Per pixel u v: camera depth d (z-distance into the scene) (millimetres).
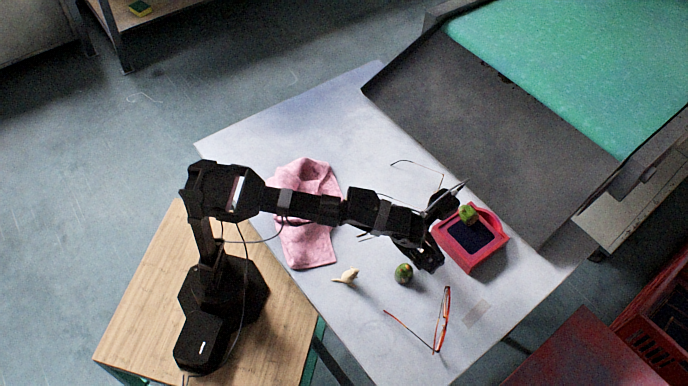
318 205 791
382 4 2698
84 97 2135
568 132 1080
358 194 794
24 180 1821
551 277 977
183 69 2275
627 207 1419
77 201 1769
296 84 2228
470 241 992
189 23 2522
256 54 2362
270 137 1194
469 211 991
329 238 1012
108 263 1612
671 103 1122
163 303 1102
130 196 1795
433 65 1259
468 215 996
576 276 1650
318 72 2289
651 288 1384
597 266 1678
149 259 1173
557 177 1048
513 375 1029
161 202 1784
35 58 2312
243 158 1148
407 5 2704
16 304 1497
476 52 1237
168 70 2268
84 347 1423
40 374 1362
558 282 970
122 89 2175
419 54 1286
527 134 1108
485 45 1229
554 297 1597
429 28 1273
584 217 1587
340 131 1216
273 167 1134
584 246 1027
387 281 961
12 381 1344
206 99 2146
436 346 879
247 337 1062
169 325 1070
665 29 1340
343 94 1304
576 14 1357
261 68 2294
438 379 840
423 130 1193
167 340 1047
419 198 1094
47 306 1500
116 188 1816
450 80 1226
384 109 1250
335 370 1207
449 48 1265
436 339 888
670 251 1727
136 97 2143
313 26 2531
